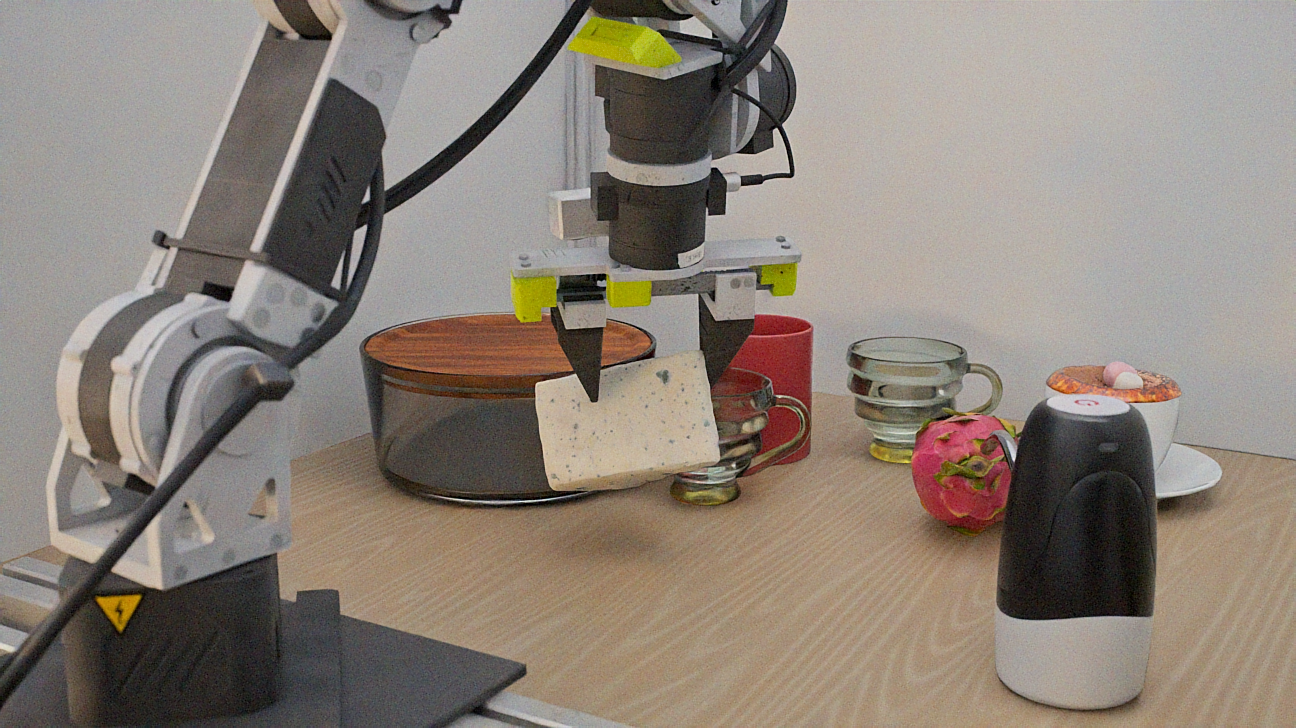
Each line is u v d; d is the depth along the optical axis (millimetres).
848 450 1148
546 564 915
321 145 608
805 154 1279
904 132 1230
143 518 537
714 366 896
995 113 1188
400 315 1206
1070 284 1185
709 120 803
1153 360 1164
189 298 591
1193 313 1142
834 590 875
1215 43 1095
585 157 1370
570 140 1373
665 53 772
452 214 1247
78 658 584
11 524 918
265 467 601
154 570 572
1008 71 1177
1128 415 708
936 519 995
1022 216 1194
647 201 816
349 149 619
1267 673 768
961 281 1231
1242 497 1041
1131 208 1150
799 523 987
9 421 908
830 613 842
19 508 921
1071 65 1151
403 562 917
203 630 588
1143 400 1001
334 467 1104
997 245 1209
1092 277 1175
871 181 1253
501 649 795
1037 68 1165
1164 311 1153
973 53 1188
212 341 591
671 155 805
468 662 669
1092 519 702
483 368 1016
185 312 580
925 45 1206
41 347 921
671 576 896
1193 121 1114
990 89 1187
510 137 1303
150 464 572
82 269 939
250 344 605
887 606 852
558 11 1341
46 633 524
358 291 631
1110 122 1145
